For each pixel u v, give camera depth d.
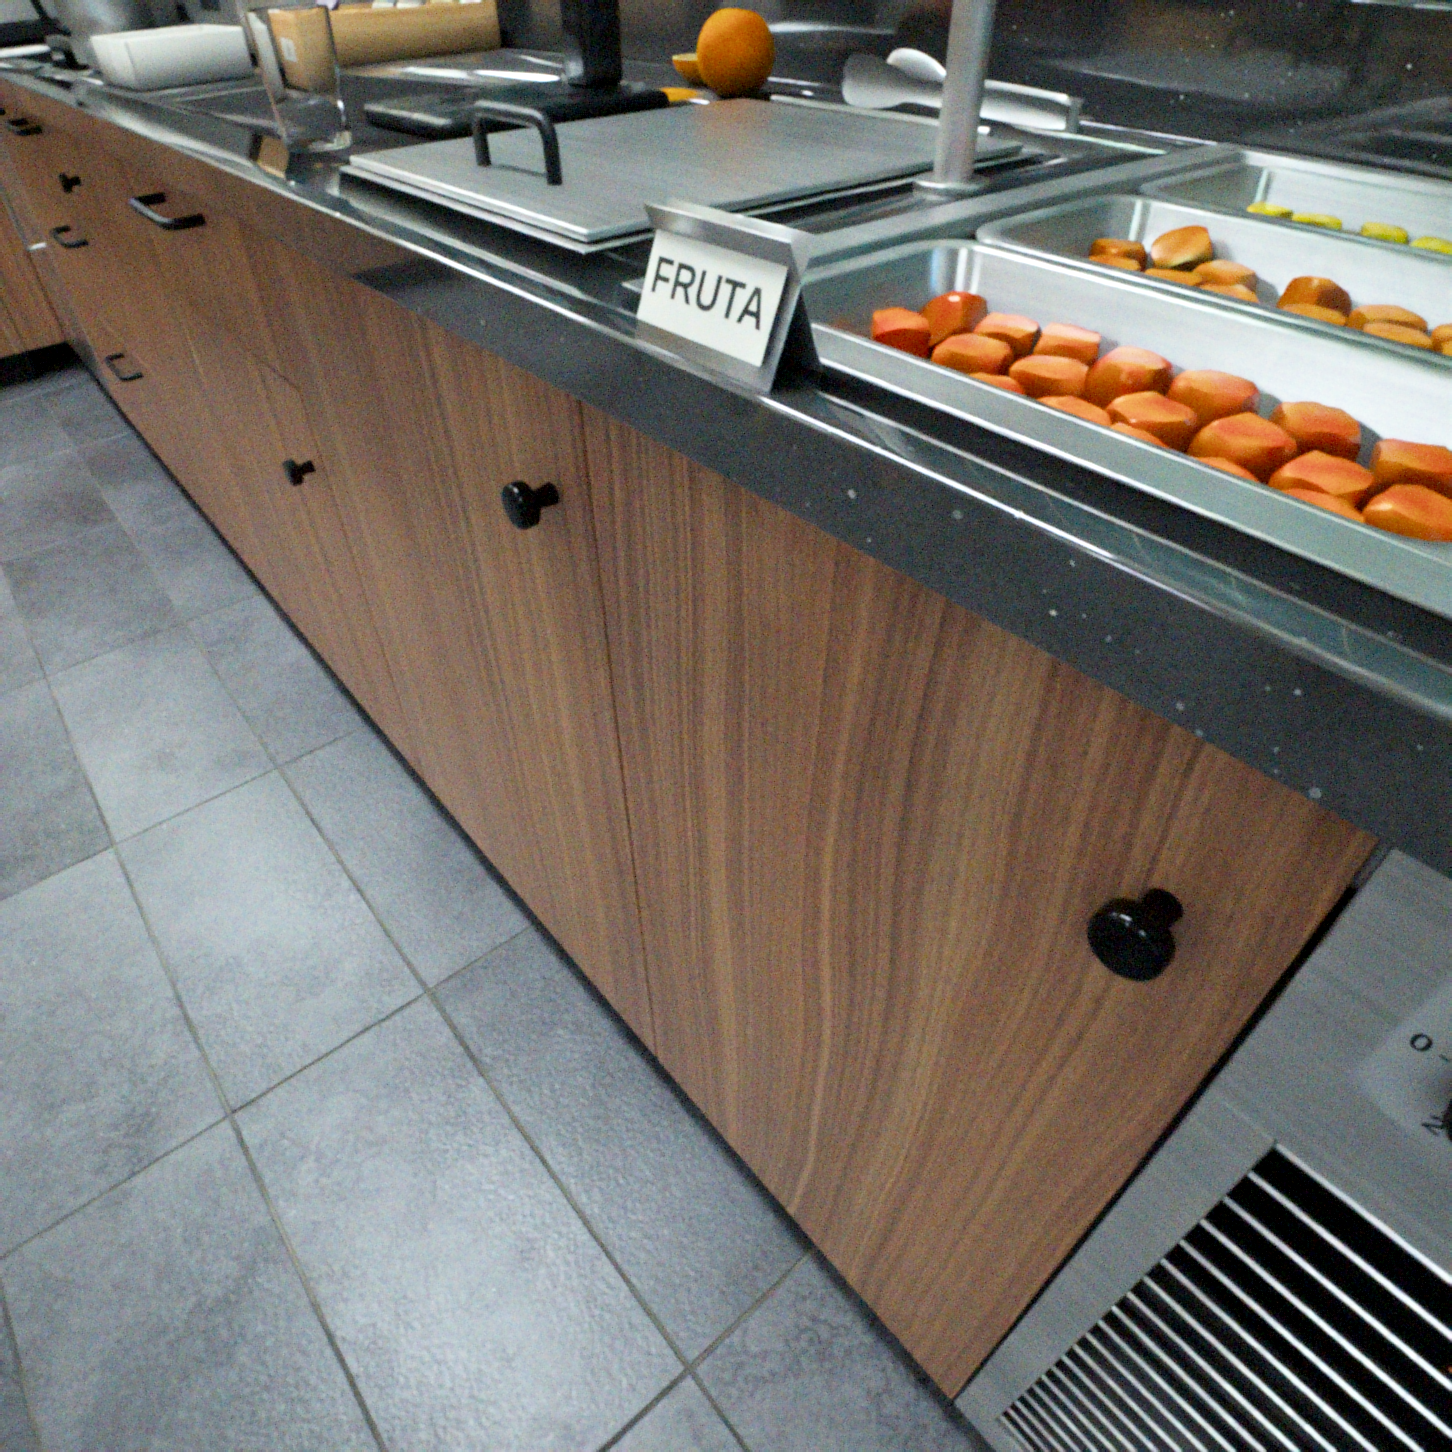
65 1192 0.986
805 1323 0.890
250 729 1.565
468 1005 1.163
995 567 0.270
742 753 0.529
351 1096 1.072
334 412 0.859
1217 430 0.347
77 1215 0.968
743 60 0.832
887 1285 0.746
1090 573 0.245
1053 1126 0.450
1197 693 0.236
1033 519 0.254
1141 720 0.302
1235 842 0.293
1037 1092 0.447
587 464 0.523
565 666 0.684
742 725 0.514
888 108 0.823
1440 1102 0.274
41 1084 1.081
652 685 0.582
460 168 0.591
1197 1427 0.496
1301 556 0.237
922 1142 0.573
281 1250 0.944
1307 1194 0.692
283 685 1.654
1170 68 0.706
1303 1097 0.317
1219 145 0.678
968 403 0.308
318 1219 0.967
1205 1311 0.549
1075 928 0.373
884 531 0.300
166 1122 1.047
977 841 0.397
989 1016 0.451
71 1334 0.881
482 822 1.140
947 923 0.443
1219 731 0.236
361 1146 1.027
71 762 1.508
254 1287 0.916
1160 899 0.323
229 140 0.768
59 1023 1.144
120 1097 1.070
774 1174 0.850
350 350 0.747
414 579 0.896
